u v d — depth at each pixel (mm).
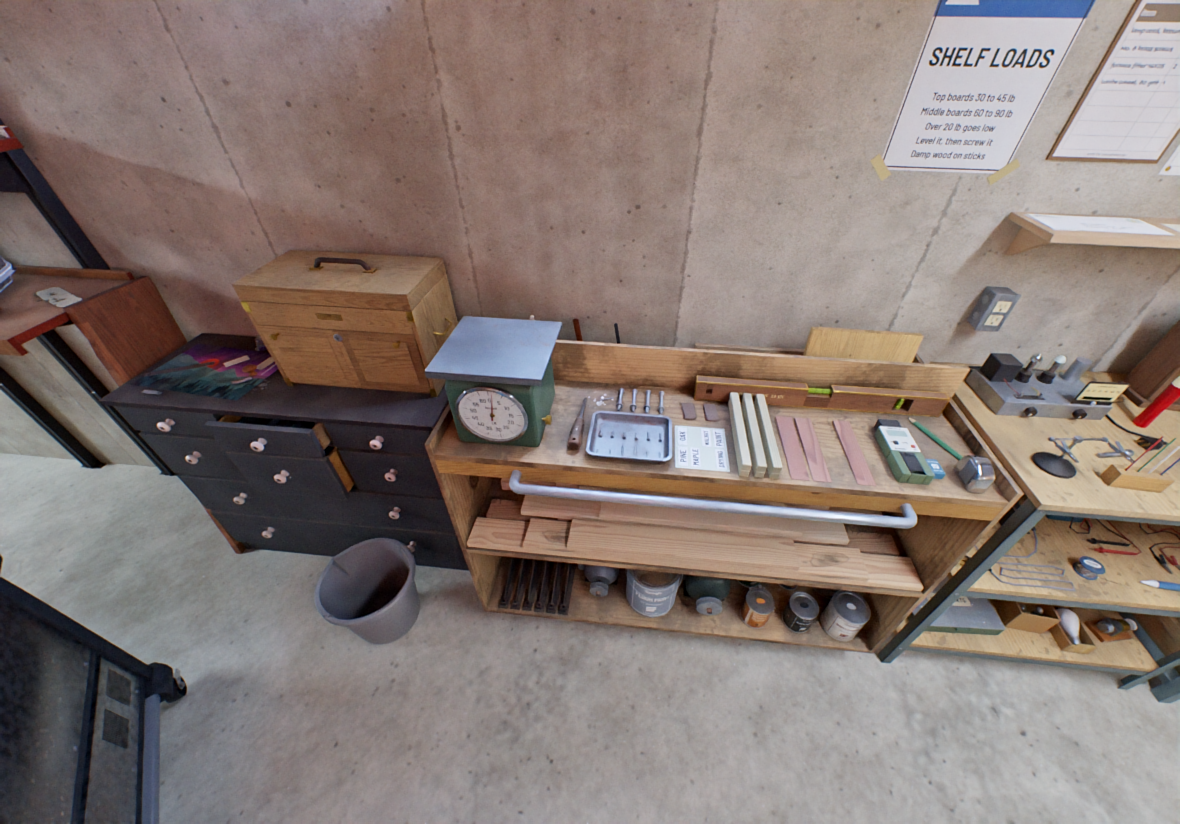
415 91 1053
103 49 1062
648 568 1231
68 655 1099
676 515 1265
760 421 1077
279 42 1019
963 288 1217
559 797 1242
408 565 1528
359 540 1649
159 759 1207
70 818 924
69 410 1935
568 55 981
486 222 1233
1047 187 1048
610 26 943
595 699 1424
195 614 1613
